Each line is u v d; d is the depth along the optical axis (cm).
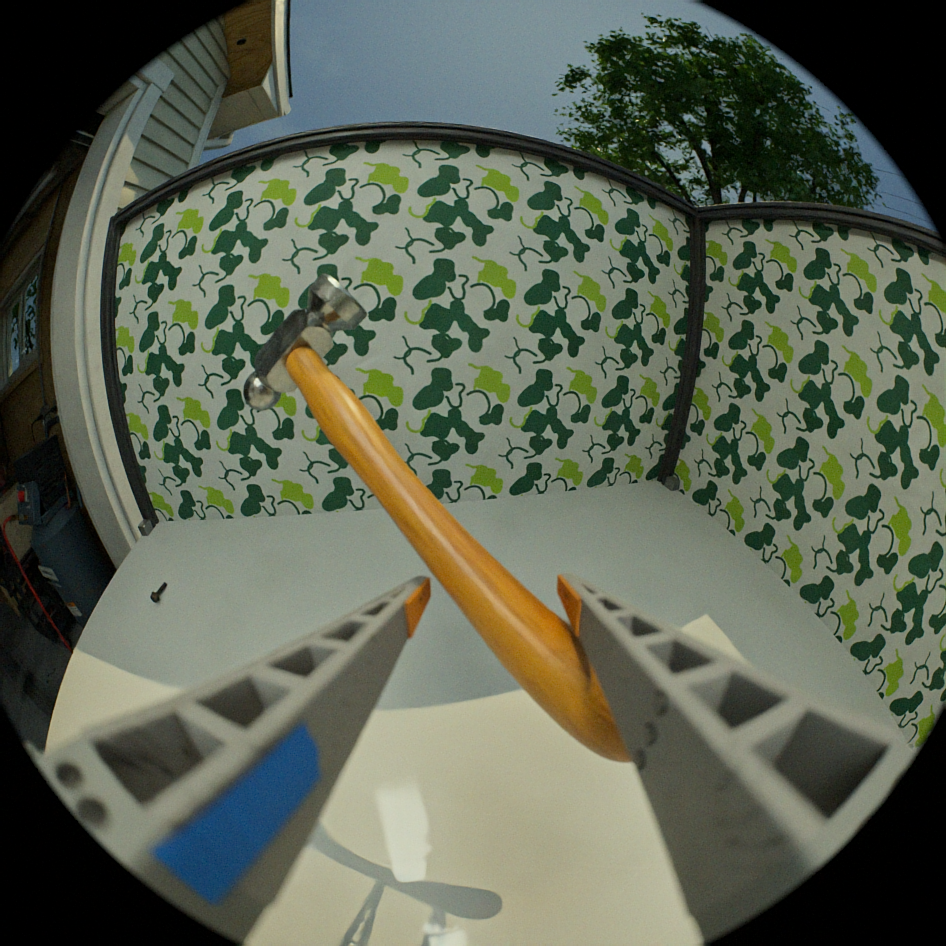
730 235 37.6
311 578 42.7
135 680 17.3
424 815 16.0
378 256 40.5
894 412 13.5
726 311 47.1
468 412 56.1
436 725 25.3
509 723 25.8
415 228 39.5
